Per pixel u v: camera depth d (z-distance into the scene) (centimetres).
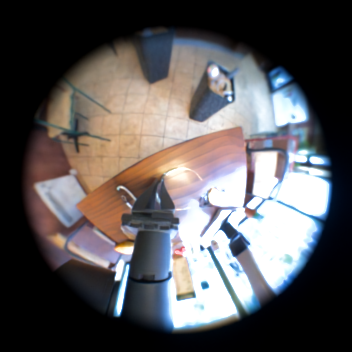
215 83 27.8
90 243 21.6
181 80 51.4
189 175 16.6
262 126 91.8
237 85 56.7
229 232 20.6
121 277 34.7
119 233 19.3
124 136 66.4
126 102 52.1
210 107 43.8
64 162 41.6
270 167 24.4
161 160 14.4
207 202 20.6
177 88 55.7
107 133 59.8
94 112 45.1
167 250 6.3
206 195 19.5
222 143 15.5
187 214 20.7
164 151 13.9
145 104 58.2
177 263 27.2
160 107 62.7
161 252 5.7
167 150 14.0
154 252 5.4
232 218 23.8
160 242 6.6
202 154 15.5
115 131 61.7
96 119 49.4
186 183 17.1
